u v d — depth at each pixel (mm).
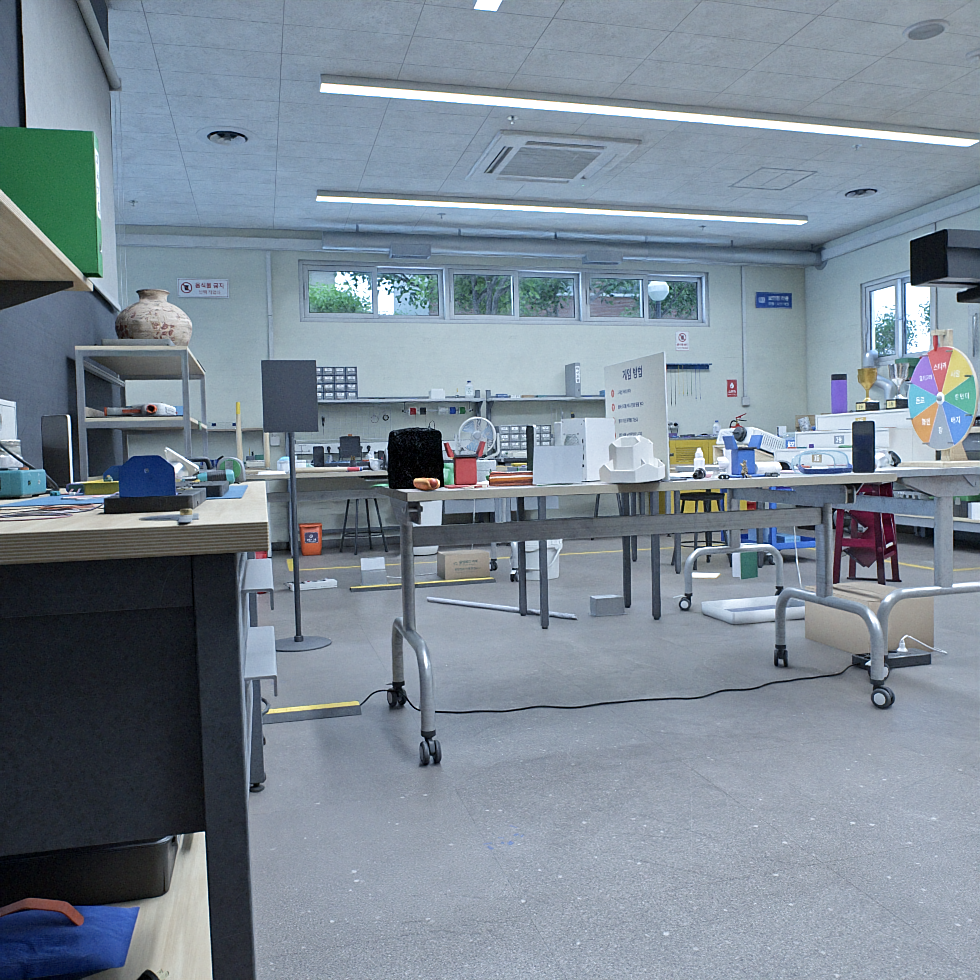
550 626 4008
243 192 6409
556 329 8183
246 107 4845
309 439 7626
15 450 1636
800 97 4904
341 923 1500
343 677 3183
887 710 2606
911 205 7216
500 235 7924
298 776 2204
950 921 1444
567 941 1427
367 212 7046
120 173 5888
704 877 1627
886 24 4049
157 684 809
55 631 784
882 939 1400
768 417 8799
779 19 3987
